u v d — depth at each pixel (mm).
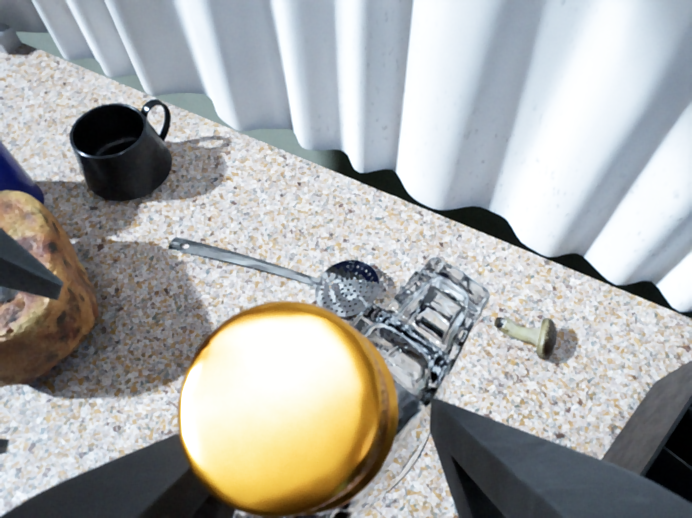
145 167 573
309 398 75
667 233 462
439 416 131
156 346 509
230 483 72
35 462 455
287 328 79
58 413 476
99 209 591
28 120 659
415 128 523
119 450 460
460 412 124
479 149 511
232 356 78
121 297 535
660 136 411
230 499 72
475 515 110
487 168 538
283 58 553
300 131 616
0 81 694
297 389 75
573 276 551
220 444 74
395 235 575
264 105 621
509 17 387
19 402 481
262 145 640
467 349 509
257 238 572
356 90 518
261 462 73
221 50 550
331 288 541
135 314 526
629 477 83
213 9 510
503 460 93
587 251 553
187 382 78
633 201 469
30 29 740
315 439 73
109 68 687
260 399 75
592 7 367
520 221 560
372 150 589
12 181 538
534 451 97
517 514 87
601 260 542
